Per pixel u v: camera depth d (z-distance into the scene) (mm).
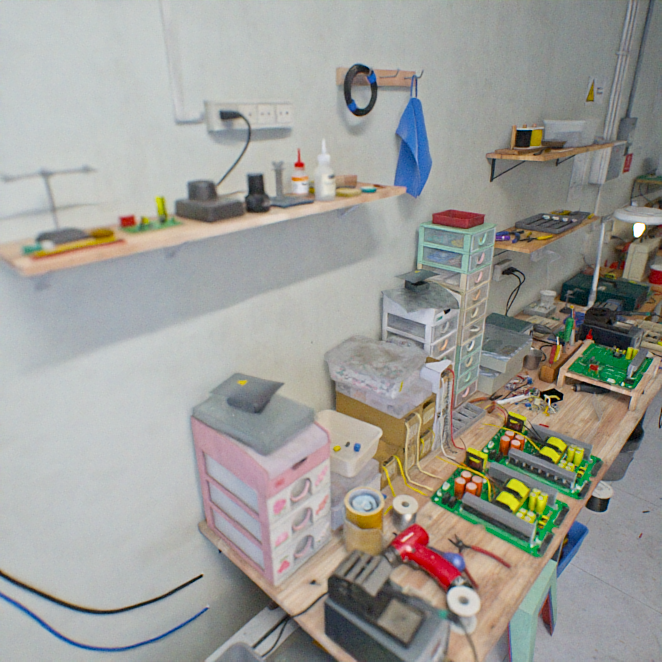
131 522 1146
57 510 1005
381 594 902
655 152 3713
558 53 2089
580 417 1704
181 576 1311
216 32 975
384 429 1422
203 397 1200
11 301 841
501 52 1760
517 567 1159
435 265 1624
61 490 999
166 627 1321
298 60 1135
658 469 2568
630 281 2944
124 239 808
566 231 2121
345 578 914
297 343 1394
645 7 2707
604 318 2089
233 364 1242
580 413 1726
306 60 1151
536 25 1889
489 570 1153
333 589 948
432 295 1535
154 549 1218
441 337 1556
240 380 1128
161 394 1111
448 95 1597
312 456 1084
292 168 1209
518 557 1185
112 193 914
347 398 1493
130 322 1009
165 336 1078
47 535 1004
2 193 790
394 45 1352
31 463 940
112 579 1151
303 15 1112
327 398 1566
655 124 3501
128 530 1146
